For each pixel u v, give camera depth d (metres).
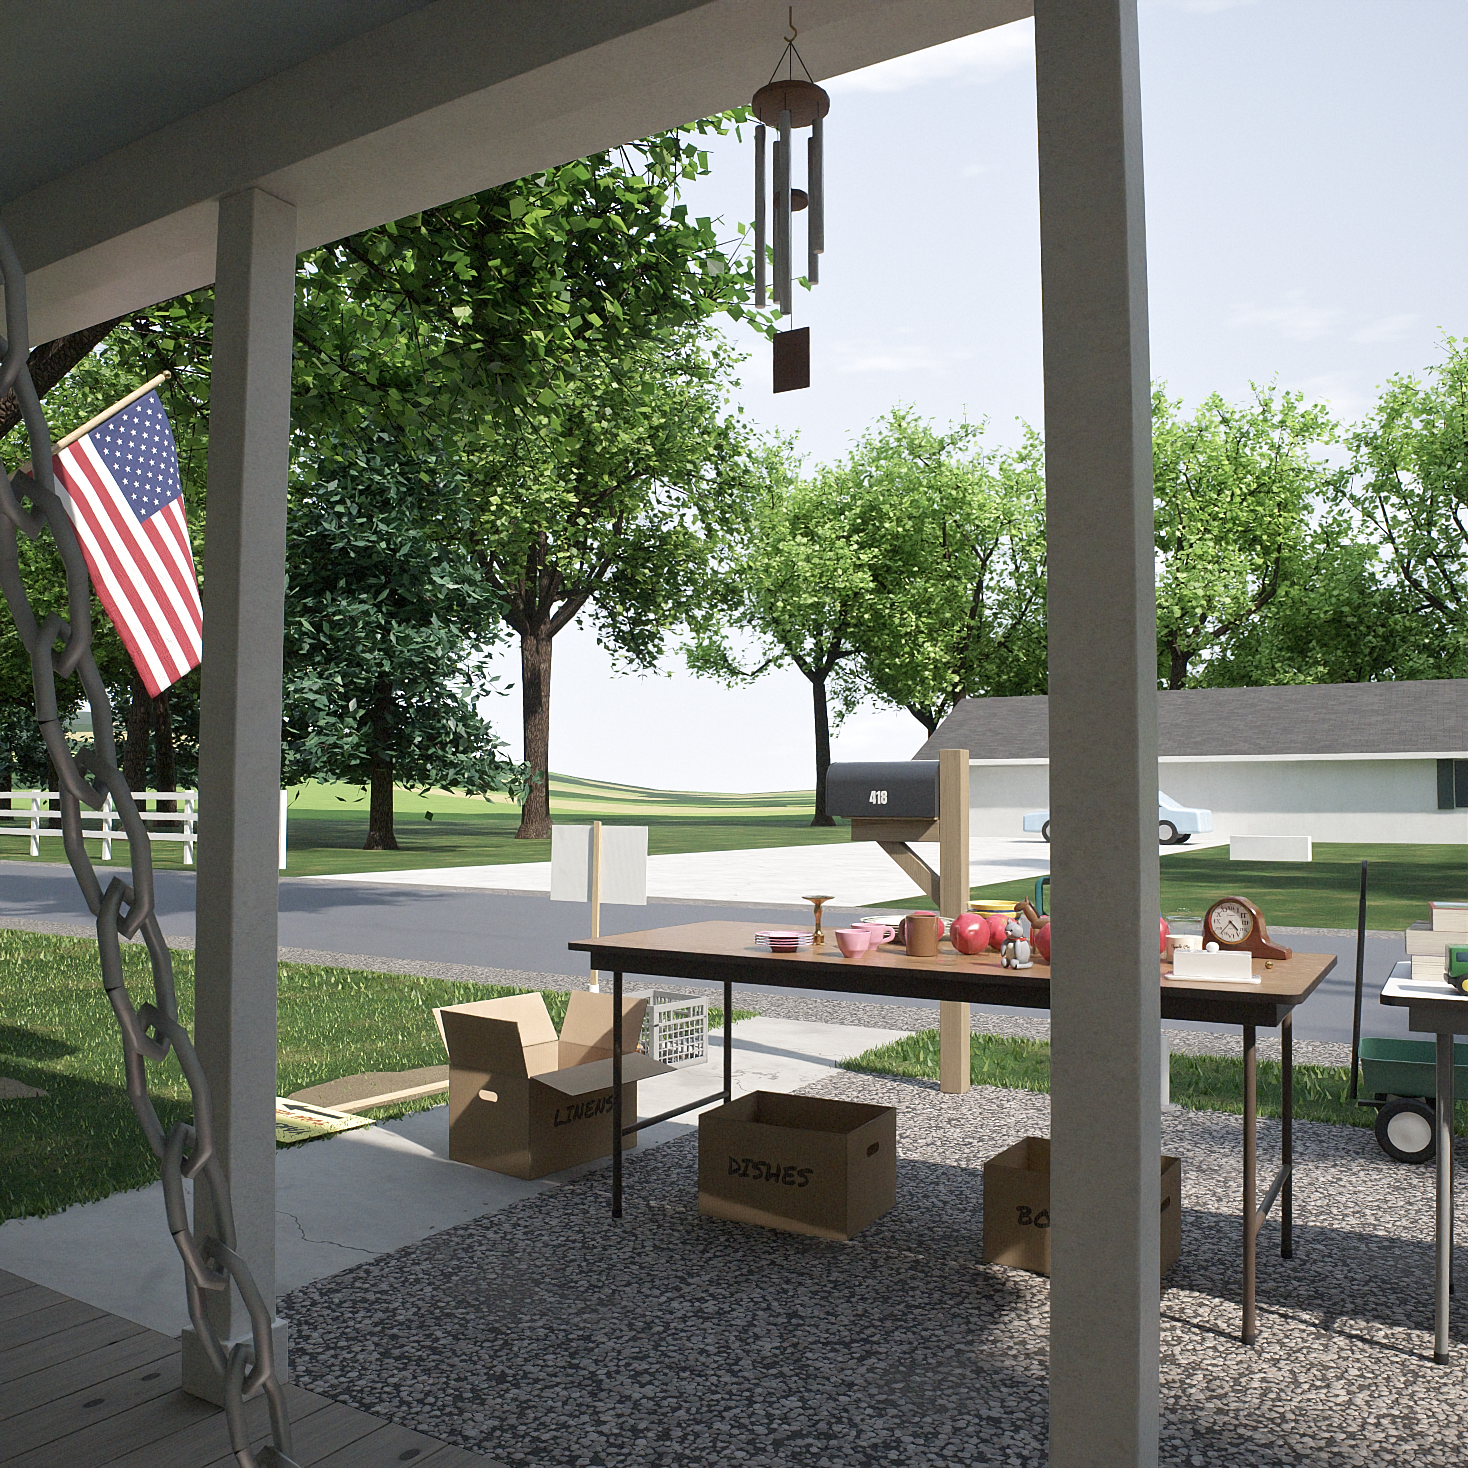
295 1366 2.436
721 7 1.844
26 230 2.784
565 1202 3.493
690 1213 3.406
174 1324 2.619
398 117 2.164
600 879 5.939
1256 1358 2.473
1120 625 1.501
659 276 9.618
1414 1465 2.040
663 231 9.788
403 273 8.849
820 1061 5.423
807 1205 3.239
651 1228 3.283
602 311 9.893
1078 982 1.507
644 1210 3.429
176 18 2.164
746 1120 3.636
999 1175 3.027
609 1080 3.778
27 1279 2.839
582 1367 2.457
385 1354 2.501
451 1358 2.489
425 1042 5.796
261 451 2.395
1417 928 2.700
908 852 4.975
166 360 10.278
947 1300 2.799
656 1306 2.766
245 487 2.362
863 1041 5.876
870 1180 3.321
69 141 2.575
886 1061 5.422
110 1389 2.311
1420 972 2.639
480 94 2.079
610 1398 2.326
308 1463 2.068
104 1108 4.461
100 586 4.024
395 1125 4.305
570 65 1.996
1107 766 1.501
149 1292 2.789
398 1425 2.209
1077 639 1.527
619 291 10.015
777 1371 2.444
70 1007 6.605
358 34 2.227
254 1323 0.221
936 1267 3.003
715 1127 3.381
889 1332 2.628
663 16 1.876
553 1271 2.971
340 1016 6.464
